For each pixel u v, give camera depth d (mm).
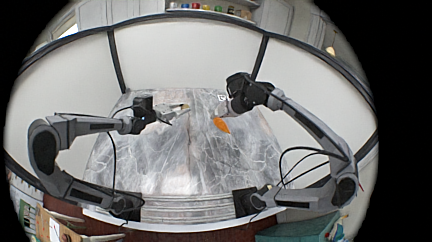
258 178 509
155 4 460
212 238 945
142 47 610
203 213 416
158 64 754
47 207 652
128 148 570
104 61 518
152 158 547
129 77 805
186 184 485
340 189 61
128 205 345
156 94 877
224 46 643
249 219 397
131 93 894
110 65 605
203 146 604
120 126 255
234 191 447
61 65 190
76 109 384
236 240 917
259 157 581
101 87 574
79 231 712
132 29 465
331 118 234
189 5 628
